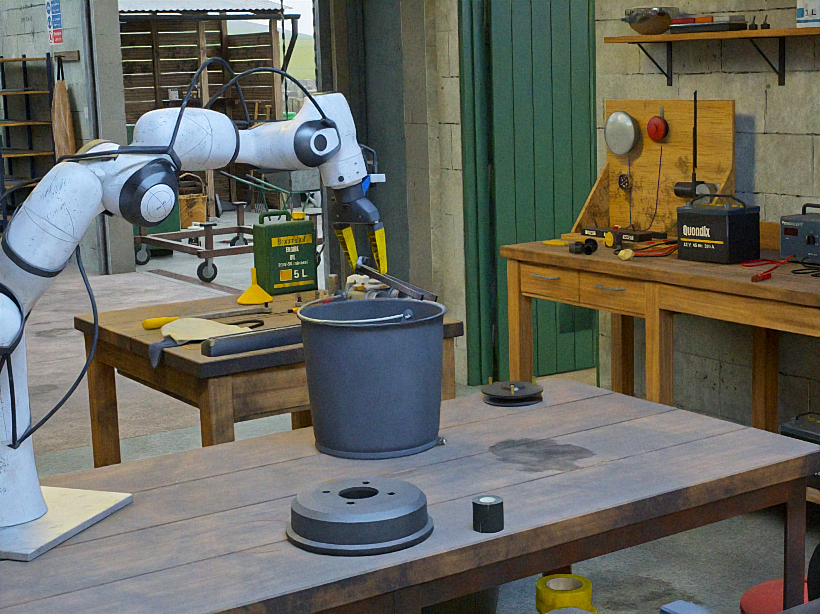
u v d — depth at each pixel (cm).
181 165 238.2
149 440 616.1
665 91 557.9
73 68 1142.3
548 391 316.7
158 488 253.1
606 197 575.9
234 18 1457.6
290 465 265.0
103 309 962.3
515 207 691.3
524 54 681.8
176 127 235.5
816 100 495.4
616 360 585.7
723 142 520.1
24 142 1268.6
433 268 701.8
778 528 474.6
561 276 525.7
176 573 209.8
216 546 221.3
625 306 497.7
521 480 250.5
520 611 411.1
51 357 804.6
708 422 285.4
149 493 250.3
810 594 226.2
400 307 287.1
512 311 552.3
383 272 274.2
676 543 463.6
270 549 219.0
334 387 265.6
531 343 554.6
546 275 533.1
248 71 249.5
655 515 240.7
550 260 526.1
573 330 718.8
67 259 231.4
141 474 262.3
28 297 233.1
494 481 250.5
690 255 493.8
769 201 519.6
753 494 257.8
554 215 703.4
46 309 970.4
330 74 798.0
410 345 263.7
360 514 215.2
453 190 688.9
